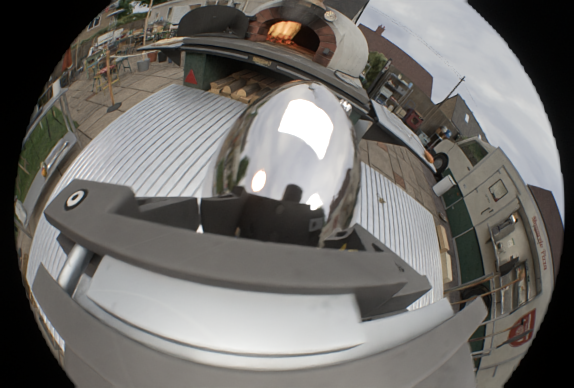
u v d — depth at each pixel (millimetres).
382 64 3947
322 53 798
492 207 1721
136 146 413
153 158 422
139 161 397
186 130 525
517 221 1523
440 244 1404
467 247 2158
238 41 696
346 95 794
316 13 567
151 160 416
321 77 733
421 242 714
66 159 654
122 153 379
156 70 1948
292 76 787
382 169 2477
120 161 366
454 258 2341
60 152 469
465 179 2628
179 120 533
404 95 4300
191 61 791
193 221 69
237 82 1057
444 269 1209
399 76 3839
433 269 668
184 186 425
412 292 52
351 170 51
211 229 55
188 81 933
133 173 380
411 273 61
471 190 2393
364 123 1586
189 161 467
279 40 1059
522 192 900
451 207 2924
